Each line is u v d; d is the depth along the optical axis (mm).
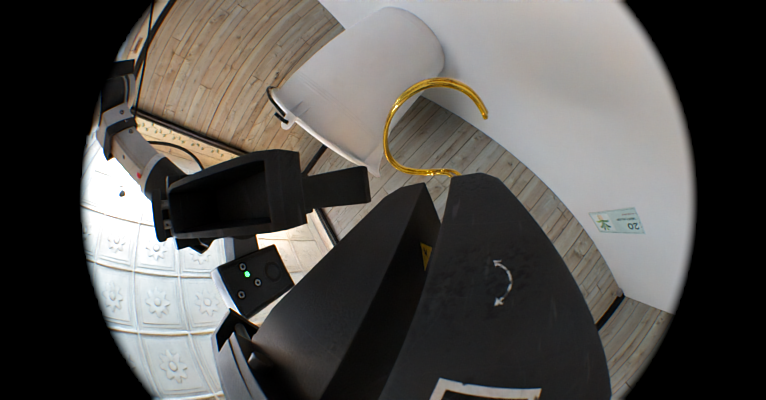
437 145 512
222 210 68
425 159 522
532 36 101
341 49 223
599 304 177
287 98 239
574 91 110
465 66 265
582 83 89
